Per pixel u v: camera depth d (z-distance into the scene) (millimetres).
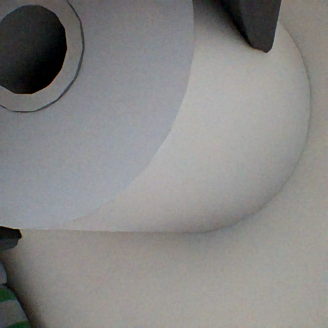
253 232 158
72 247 174
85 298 172
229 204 142
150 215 124
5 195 114
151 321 165
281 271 156
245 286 158
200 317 161
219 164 124
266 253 157
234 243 160
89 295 171
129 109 107
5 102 114
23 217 112
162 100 105
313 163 155
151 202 117
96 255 171
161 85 106
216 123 116
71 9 111
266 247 157
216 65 111
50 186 111
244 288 158
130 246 169
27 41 123
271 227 157
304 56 157
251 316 157
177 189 119
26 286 178
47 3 113
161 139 105
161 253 166
